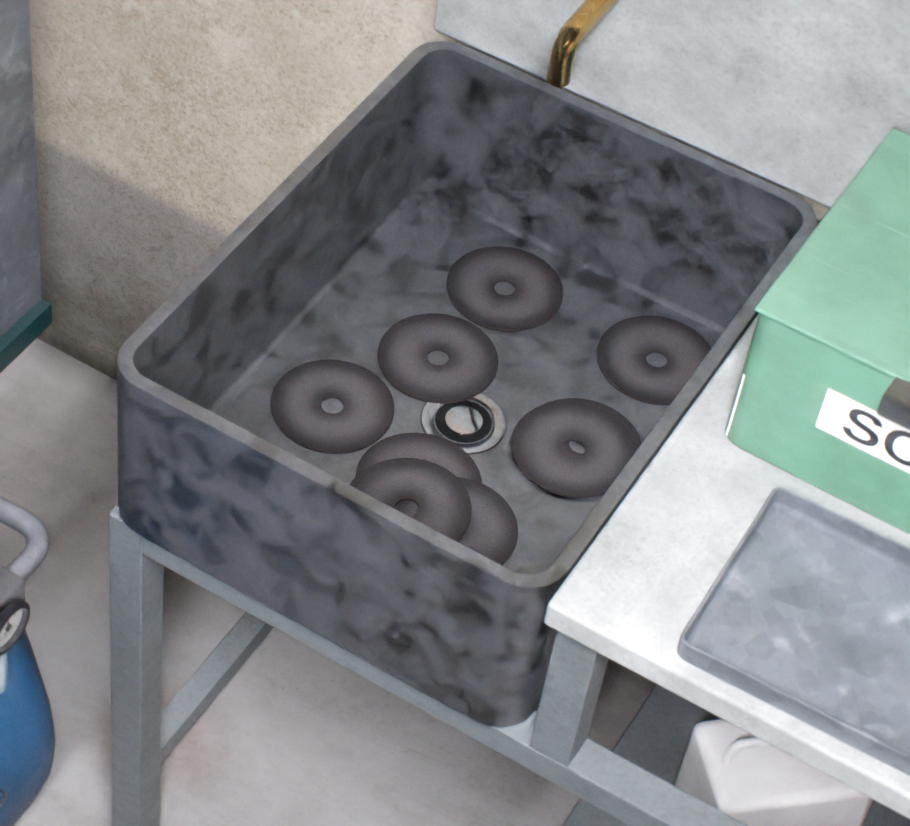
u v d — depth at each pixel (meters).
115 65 2.779
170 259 2.962
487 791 2.801
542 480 2.292
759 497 2.034
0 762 2.268
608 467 2.309
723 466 2.055
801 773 2.348
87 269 3.076
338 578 2.088
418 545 1.989
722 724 2.381
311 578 2.113
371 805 2.777
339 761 2.815
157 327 2.123
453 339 2.415
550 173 2.450
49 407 3.163
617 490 2.028
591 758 2.106
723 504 2.026
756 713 1.881
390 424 2.331
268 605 2.182
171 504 2.164
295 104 2.647
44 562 2.986
